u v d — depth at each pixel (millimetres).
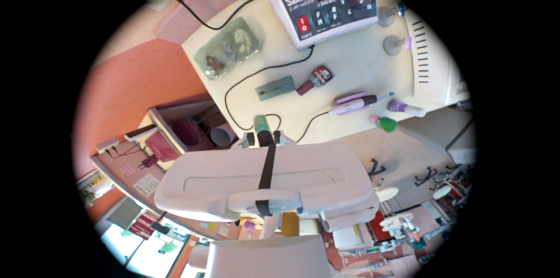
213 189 78
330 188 74
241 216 969
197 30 155
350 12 93
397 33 112
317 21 109
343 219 65
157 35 113
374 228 1487
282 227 1329
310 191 74
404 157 1160
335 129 254
